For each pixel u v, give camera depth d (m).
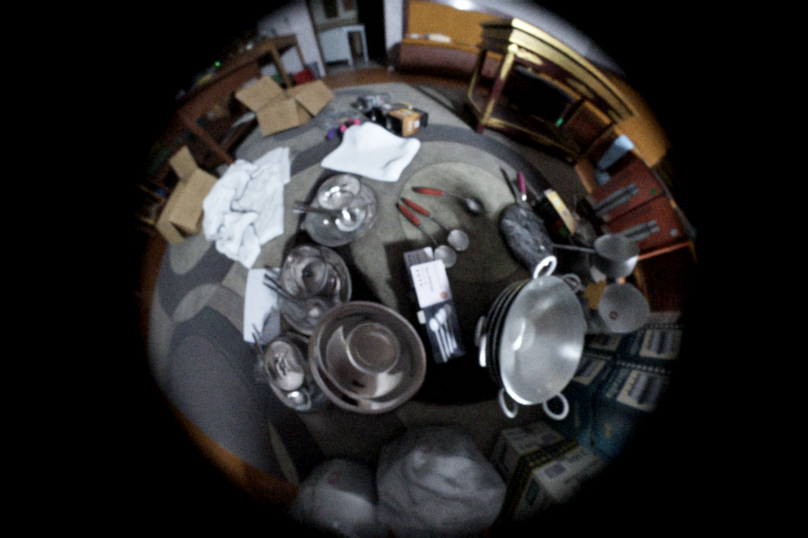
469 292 0.446
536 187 0.605
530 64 0.269
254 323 0.374
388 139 0.584
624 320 0.232
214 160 0.464
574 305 0.270
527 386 0.245
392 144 0.593
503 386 0.231
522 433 0.271
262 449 0.220
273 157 0.563
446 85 1.050
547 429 0.253
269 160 0.555
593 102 0.279
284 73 0.851
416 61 1.002
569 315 0.283
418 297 0.362
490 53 0.786
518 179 0.535
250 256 0.422
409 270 0.414
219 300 0.380
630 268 0.240
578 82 0.239
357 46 1.805
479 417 0.330
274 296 0.408
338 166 0.552
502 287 0.453
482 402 0.346
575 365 0.218
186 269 0.395
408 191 0.539
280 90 0.593
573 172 0.722
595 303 0.297
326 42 1.080
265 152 0.638
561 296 0.296
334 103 0.821
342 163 0.552
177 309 0.325
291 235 0.475
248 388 0.300
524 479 0.128
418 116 0.579
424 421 0.328
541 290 0.319
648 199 0.202
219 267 0.420
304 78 1.031
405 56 0.943
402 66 1.061
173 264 0.390
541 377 0.256
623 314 0.242
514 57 0.266
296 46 0.750
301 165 0.582
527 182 0.608
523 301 0.336
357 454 0.274
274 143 0.664
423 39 0.752
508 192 0.572
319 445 0.271
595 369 0.225
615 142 0.527
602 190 0.402
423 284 0.361
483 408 0.339
